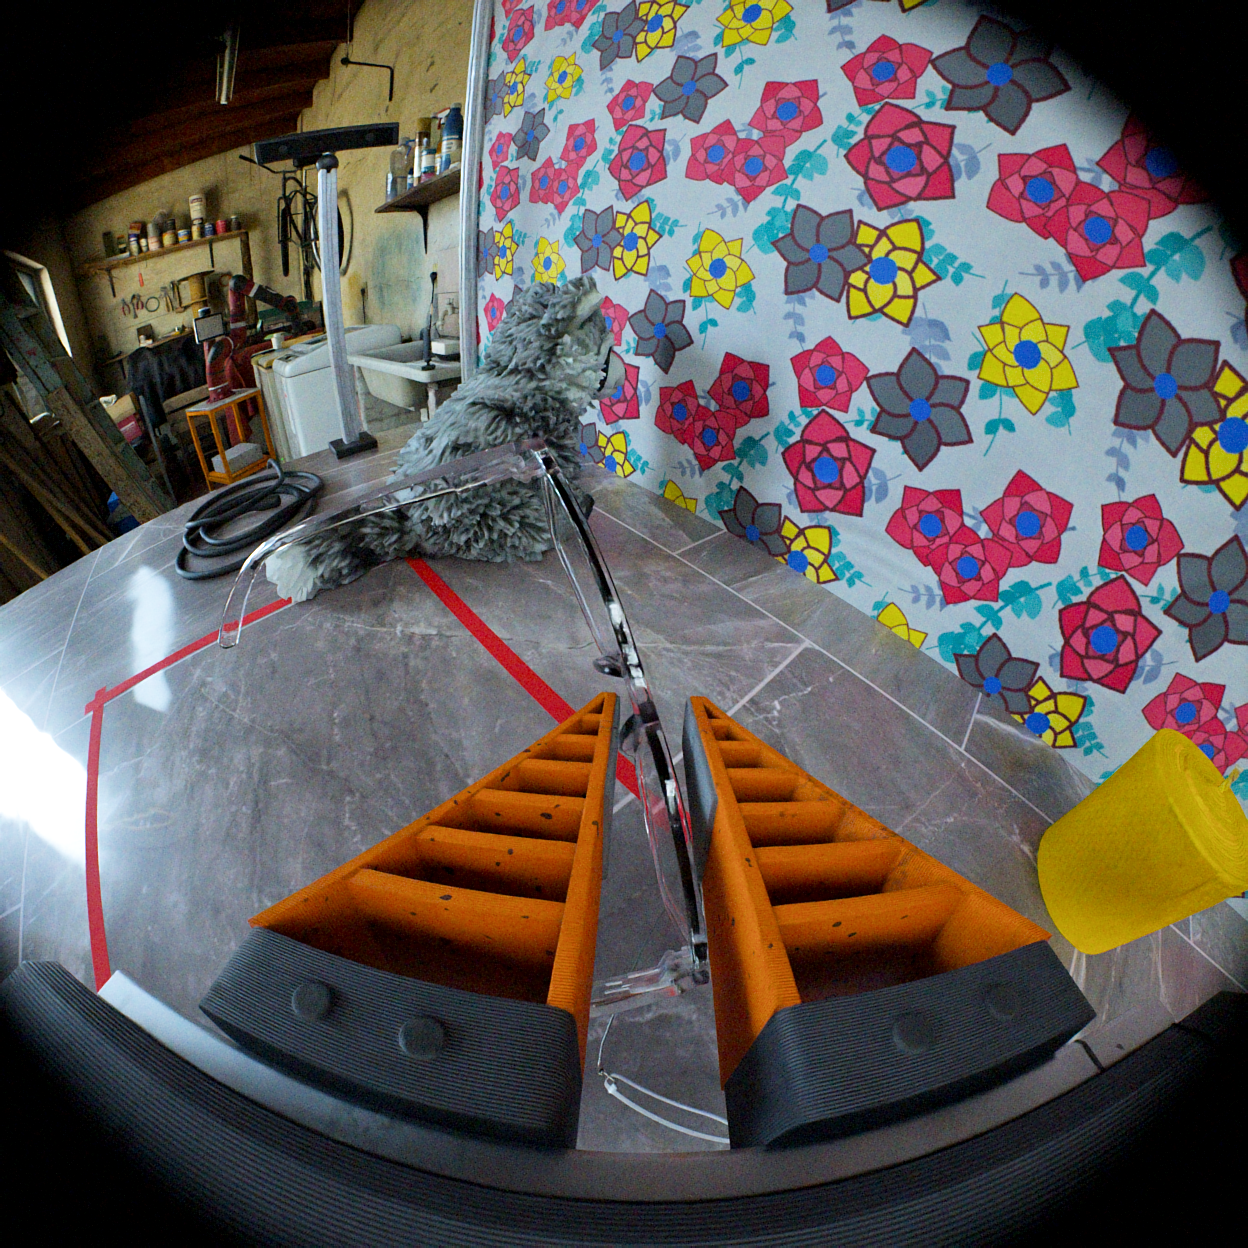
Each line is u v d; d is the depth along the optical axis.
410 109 1.053
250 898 0.140
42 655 0.198
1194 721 0.144
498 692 0.249
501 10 0.208
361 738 0.215
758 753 0.086
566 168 0.317
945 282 0.182
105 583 0.280
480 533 0.311
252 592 0.291
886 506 0.289
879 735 0.247
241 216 2.031
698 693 0.262
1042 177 0.100
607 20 0.176
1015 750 0.241
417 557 0.329
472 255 0.479
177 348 2.020
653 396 0.401
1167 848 0.094
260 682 0.230
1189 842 0.084
